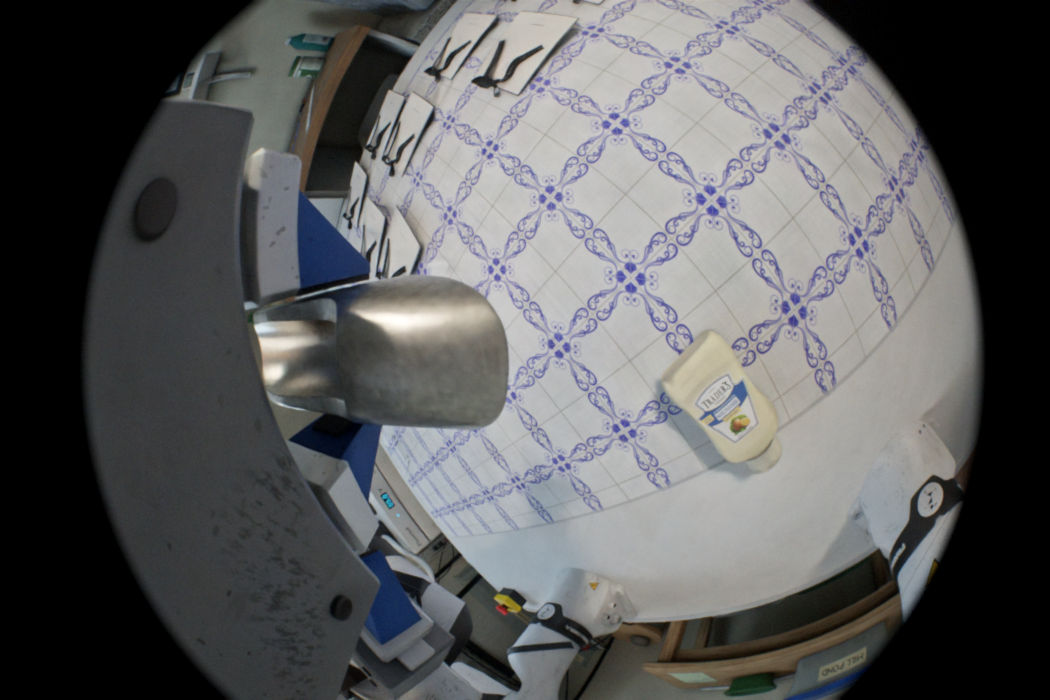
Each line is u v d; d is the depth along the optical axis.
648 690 0.471
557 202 0.255
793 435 0.176
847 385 0.129
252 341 1.017
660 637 0.671
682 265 0.208
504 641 0.998
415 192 0.369
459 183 0.316
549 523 0.415
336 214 0.667
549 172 0.247
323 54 0.276
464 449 0.483
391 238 0.417
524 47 0.179
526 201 0.273
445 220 0.349
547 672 0.221
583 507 0.359
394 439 0.693
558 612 0.332
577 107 0.201
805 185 0.109
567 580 0.401
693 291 0.210
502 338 0.051
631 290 0.243
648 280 0.231
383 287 0.050
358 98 0.584
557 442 0.350
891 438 0.082
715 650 0.352
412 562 1.065
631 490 0.305
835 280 0.119
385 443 0.759
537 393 0.344
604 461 0.316
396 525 0.737
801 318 0.153
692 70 0.118
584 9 0.121
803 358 0.159
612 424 0.296
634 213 0.217
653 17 0.094
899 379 0.075
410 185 0.372
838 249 0.108
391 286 0.051
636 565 0.337
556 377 0.321
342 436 0.058
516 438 0.392
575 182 0.237
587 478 0.339
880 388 0.097
